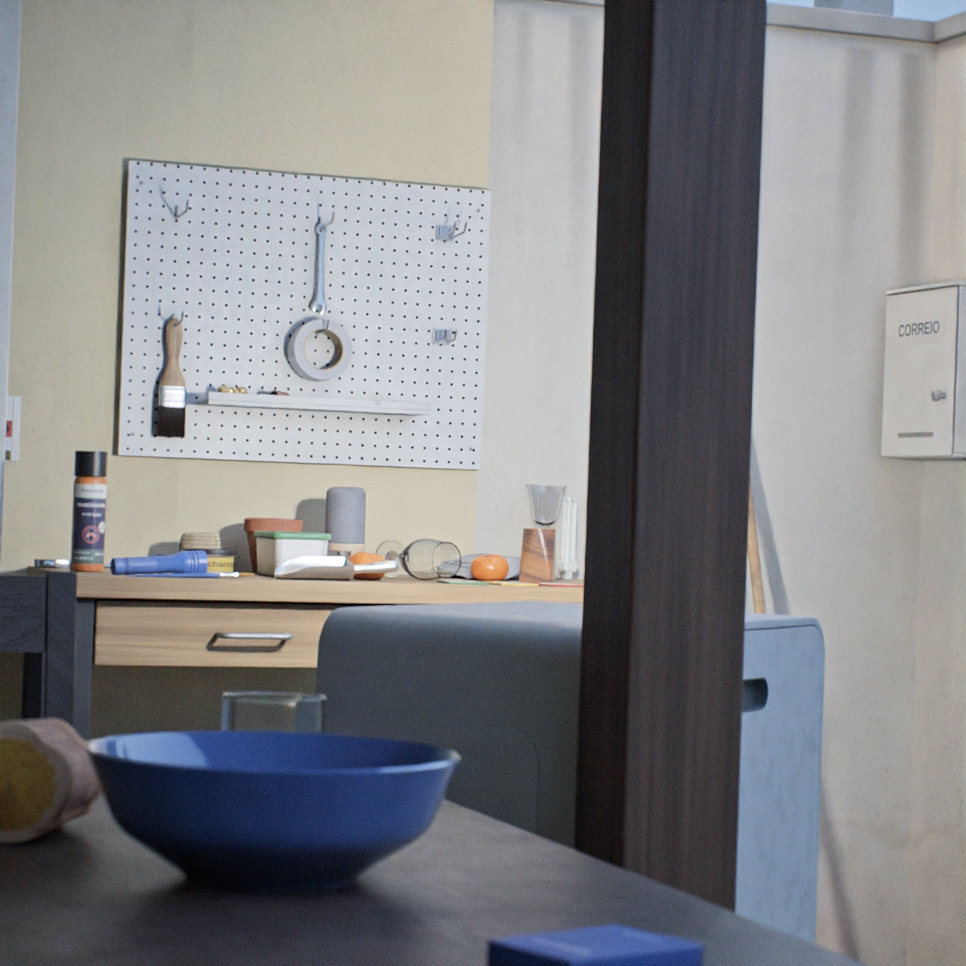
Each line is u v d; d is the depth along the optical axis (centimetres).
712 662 226.2
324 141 468.4
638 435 223.6
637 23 226.7
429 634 250.7
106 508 454.2
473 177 478.9
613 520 227.7
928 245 514.0
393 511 473.6
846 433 507.6
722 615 226.6
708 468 226.0
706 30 225.6
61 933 133.5
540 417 484.0
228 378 459.8
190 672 459.9
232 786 144.6
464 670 247.7
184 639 410.6
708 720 226.1
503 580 458.0
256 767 166.6
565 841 241.8
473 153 478.8
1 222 433.9
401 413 462.2
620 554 225.9
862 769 509.3
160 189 455.1
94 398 453.3
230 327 459.9
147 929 135.6
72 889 148.2
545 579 443.0
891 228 511.0
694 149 225.3
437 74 476.2
